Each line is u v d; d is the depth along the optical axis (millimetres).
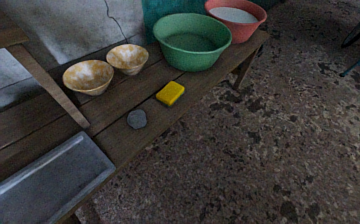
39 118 495
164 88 578
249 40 904
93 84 588
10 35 249
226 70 721
